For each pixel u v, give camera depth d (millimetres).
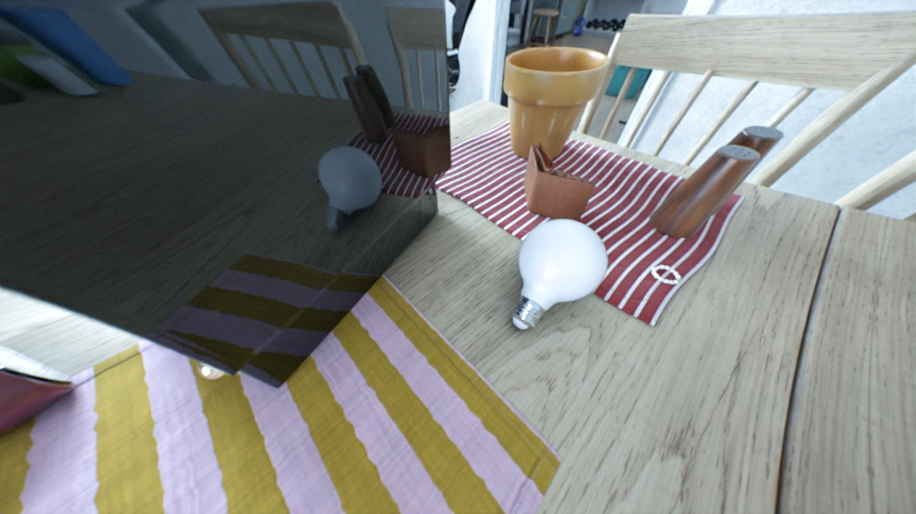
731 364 232
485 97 1732
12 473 197
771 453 196
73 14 80
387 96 178
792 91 936
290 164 136
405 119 201
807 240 325
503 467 184
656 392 216
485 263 304
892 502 186
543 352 236
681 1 3703
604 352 236
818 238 327
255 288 142
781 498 184
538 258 229
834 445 201
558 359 232
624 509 174
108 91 86
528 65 436
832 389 223
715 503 179
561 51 426
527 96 364
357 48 148
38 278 88
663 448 194
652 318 255
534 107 376
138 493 185
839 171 963
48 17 78
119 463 195
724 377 225
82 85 83
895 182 441
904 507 185
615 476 184
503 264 303
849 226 339
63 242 89
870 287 284
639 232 334
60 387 211
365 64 156
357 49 148
